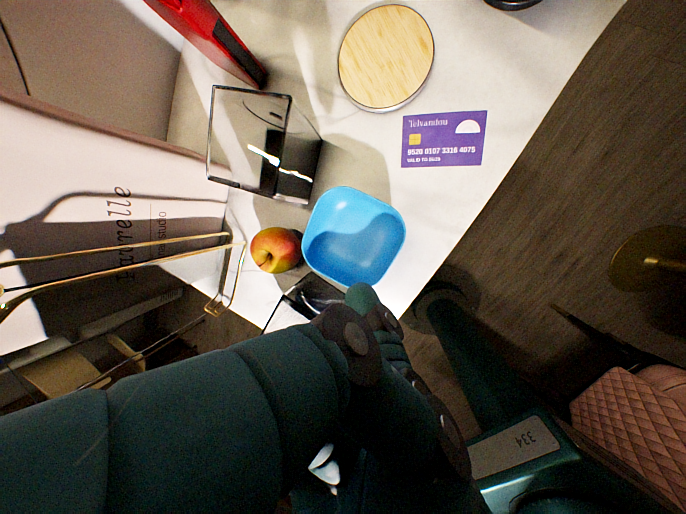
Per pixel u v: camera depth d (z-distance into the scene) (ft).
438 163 0.552
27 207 0.278
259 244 0.579
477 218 2.686
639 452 1.366
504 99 0.466
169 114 0.697
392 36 0.458
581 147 2.115
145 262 0.414
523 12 0.396
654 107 1.829
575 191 2.276
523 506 0.728
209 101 0.646
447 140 0.528
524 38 0.412
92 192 0.352
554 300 2.756
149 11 0.489
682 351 2.502
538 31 0.401
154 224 0.516
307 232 0.573
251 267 0.831
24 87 0.388
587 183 2.212
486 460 0.856
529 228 2.556
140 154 0.405
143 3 0.472
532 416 0.819
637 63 1.763
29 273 0.308
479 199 0.558
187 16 0.318
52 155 0.280
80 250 0.370
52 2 0.374
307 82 0.562
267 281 0.834
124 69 0.510
